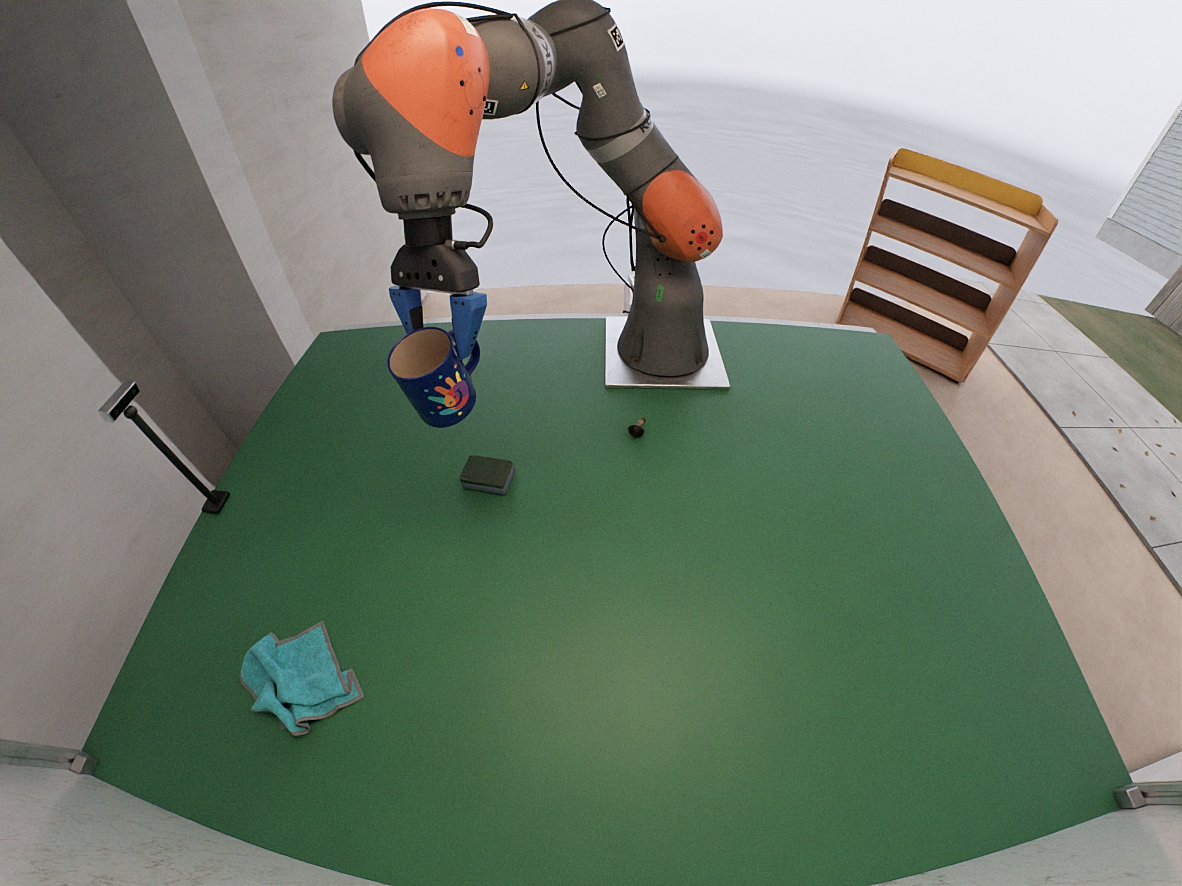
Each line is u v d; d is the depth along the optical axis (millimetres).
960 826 391
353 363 1145
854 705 540
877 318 2760
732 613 663
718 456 889
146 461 926
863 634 616
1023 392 2310
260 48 1090
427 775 496
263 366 1634
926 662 566
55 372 651
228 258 1238
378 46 277
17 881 152
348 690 562
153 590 911
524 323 1237
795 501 806
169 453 674
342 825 434
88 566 720
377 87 291
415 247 422
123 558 825
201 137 957
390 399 1032
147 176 962
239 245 1228
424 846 428
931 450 881
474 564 735
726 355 1120
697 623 656
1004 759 438
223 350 1552
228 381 1690
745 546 746
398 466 886
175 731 483
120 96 768
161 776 432
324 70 1489
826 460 873
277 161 1341
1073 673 500
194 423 1749
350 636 635
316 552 741
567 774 505
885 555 711
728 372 1072
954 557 691
